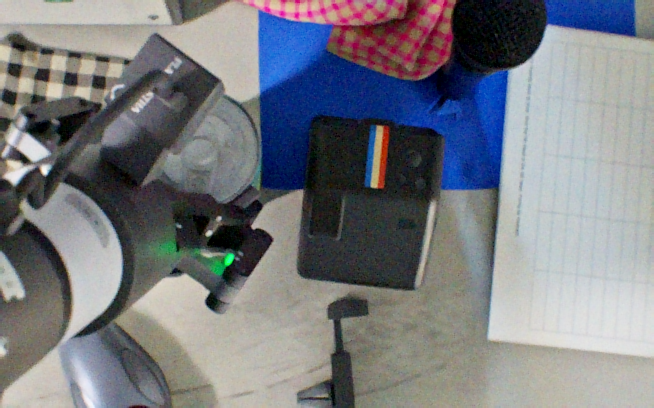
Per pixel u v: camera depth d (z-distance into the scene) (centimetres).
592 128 64.6
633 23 66.1
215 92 39.2
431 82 64.9
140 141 39.6
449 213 64.0
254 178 54.6
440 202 64.1
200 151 53.7
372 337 62.8
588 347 62.9
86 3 58.0
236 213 50.3
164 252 42.1
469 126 64.6
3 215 33.2
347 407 59.7
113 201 38.7
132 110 39.1
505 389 62.8
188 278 62.6
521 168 64.0
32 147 46.0
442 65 63.1
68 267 35.2
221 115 53.9
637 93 65.1
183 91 39.1
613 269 63.6
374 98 64.6
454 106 64.0
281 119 64.1
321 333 62.6
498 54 49.5
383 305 63.1
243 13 64.9
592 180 64.2
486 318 63.3
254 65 64.5
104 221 38.5
